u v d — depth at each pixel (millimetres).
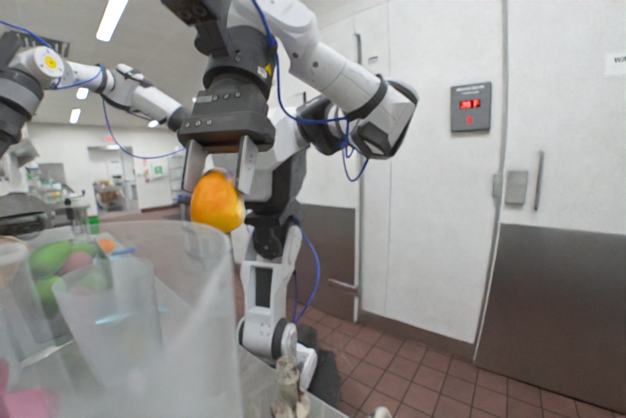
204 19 215
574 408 929
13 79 380
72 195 3172
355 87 337
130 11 1837
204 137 269
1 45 367
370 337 1629
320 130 629
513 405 1002
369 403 1112
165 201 7749
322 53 321
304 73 336
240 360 329
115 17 1797
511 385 1114
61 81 512
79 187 5787
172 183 7877
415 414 1029
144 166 7098
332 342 1596
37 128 4932
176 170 7937
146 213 7029
